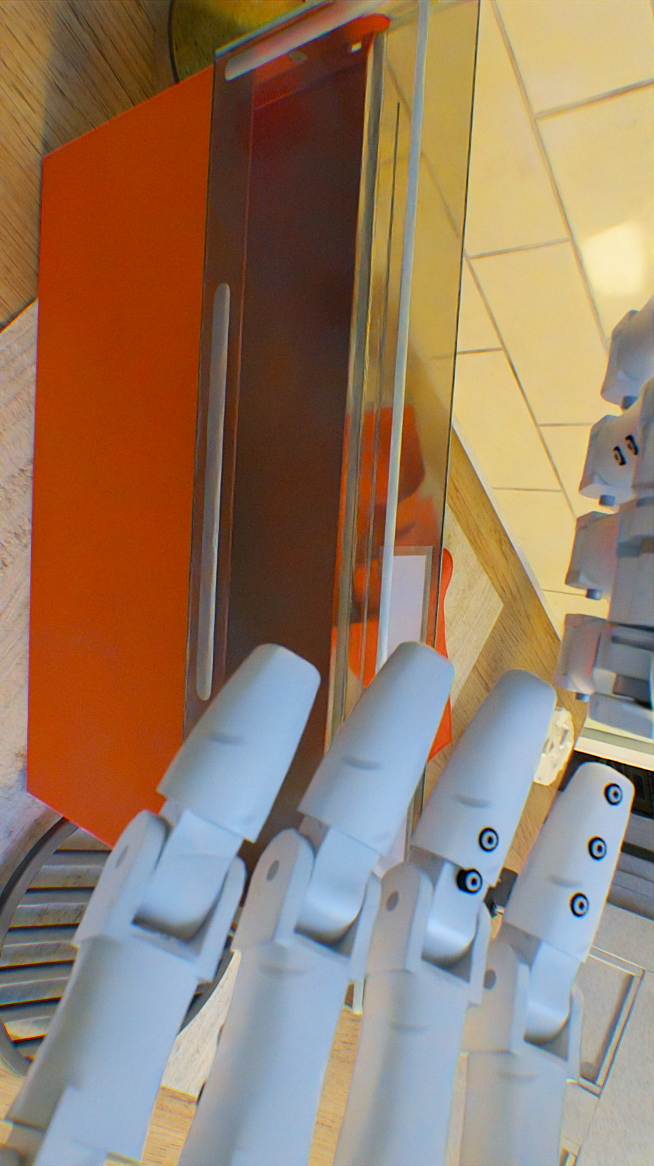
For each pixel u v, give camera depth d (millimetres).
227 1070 86
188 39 401
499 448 650
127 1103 76
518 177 448
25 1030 414
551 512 684
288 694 99
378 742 107
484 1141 100
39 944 415
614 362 154
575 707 897
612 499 158
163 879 89
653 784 3833
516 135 428
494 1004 112
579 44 375
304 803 107
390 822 105
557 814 124
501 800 115
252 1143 81
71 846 423
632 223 435
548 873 118
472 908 112
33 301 375
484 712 122
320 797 105
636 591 102
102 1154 72
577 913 116
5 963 401
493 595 728
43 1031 422
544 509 685
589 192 434
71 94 377
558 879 117
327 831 103
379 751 106
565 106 402
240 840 95
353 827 103
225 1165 79
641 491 111
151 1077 79
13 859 399
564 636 148
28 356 376
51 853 394
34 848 392
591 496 163
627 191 422
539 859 121
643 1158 1330
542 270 491
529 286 505
